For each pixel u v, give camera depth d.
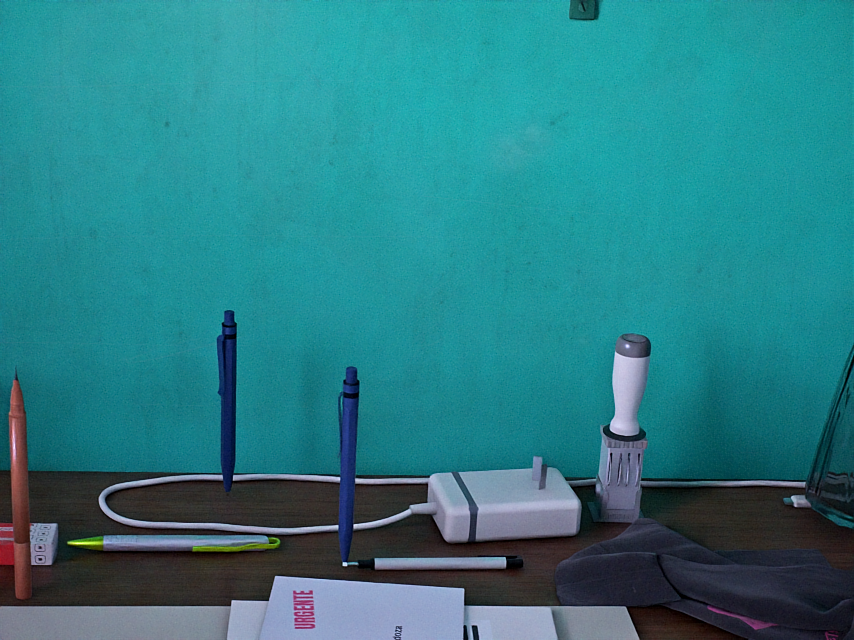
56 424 1.155
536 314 1.158
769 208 1.146
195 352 1.145
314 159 1.104
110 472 1.140
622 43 1.094
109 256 1.115
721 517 1.126
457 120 1.103
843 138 1.132
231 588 0.993
